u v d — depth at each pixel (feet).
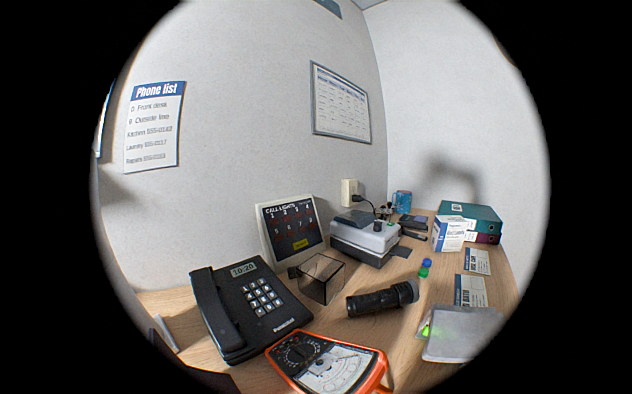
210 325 0.378
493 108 1.232
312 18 1.401
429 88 2.185
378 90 2.870
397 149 3.061
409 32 1.935
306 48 1.448
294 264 1.282
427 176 2.633
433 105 2.237
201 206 0.952
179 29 0.392
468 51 1.131
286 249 1.253
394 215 2.491
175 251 0.769
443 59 1.684
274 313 0.652
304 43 1.412
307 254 1.385
